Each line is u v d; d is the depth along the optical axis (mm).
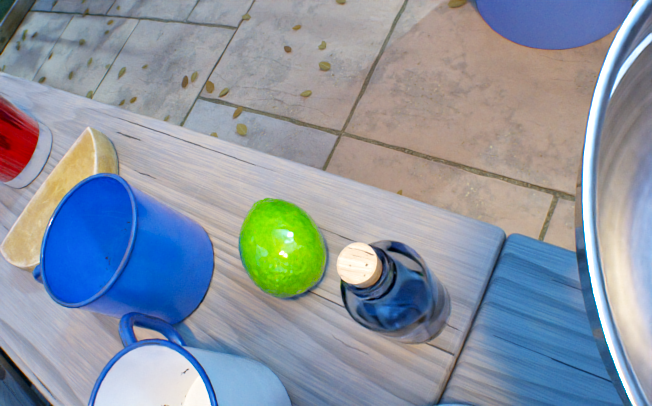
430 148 1246
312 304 283
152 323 267
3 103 399
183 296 294
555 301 233
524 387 224
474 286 252
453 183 1187
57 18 2362
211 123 1580
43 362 349
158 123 395
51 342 353
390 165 1272
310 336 276
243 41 1674
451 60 1320
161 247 271
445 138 1240
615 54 81
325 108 1421
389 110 1337
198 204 345
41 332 362
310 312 282
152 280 267
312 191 312
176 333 280
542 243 248
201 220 338
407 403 242
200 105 1634
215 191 343
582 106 1127
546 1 1059
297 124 1445
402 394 245
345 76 1440
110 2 2180
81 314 351
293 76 1519
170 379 268
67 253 294
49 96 487
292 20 1620
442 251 266
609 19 1112
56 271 280
